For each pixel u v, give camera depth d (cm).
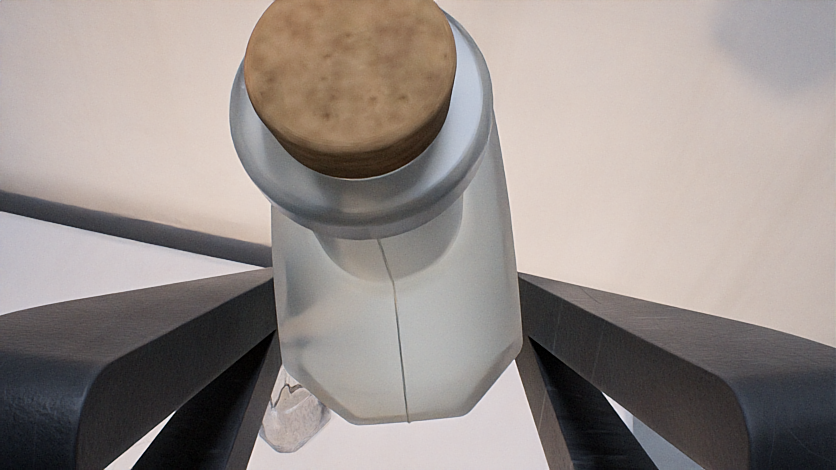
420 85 5.2
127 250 57.3
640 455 9.2
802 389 5.3
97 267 55.6
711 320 7.9
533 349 10.9
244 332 9.1
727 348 6.5
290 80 5.3
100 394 5.1
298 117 5.2
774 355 6.2
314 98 5.2
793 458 5.1
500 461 47.3
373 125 5.1
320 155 5.2
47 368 5.0
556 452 9.7
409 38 5.3
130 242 58.3
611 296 9.7
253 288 9.4
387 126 5.1
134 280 55.1
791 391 5.3
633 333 7.2
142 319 6.8
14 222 58.1
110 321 6.6
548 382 10.3
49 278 54.1
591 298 9.5
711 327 7.5
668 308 8.7
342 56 5.3
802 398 5.3
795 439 5.1
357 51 5.3
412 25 5.4
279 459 45.6
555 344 9.8
